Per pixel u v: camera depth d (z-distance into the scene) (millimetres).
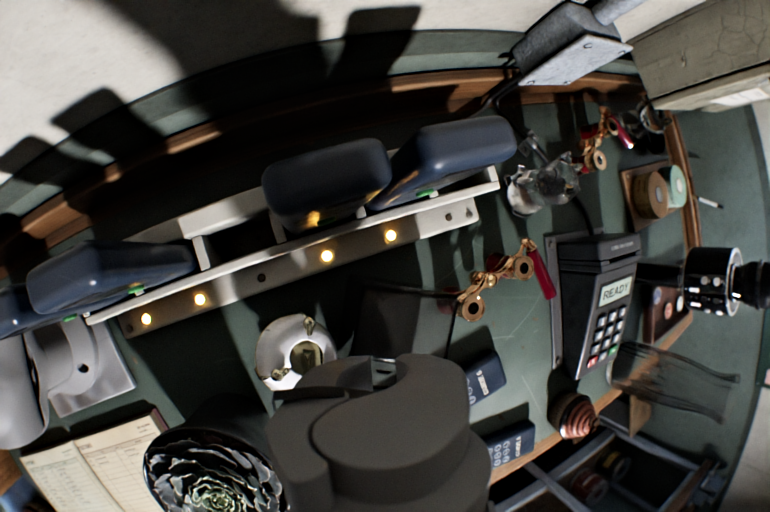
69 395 217
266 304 280
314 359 233
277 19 133
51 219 188
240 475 177
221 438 192
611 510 1254
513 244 340
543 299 356
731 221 658
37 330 167
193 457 171
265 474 186
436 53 219
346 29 164
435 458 71
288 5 125
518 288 345
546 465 1542
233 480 178
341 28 161
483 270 332
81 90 103
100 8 66
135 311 232
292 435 81
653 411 1159
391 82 247
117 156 192
